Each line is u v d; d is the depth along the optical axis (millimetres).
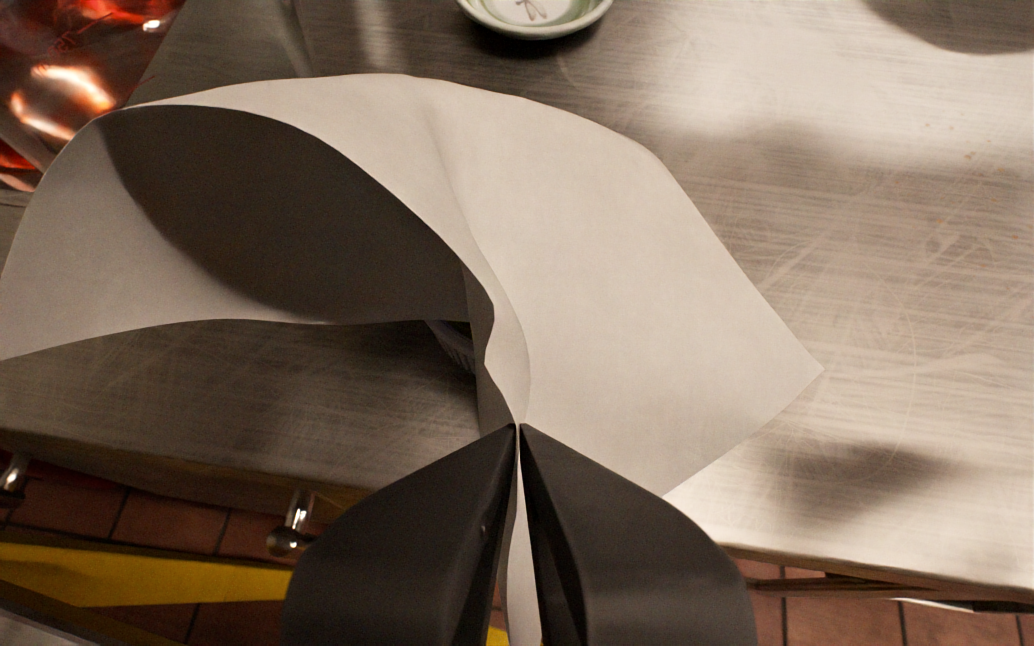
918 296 264
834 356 252
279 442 236
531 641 176
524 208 219
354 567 69
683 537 77
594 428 210
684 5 349
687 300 229
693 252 243
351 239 228
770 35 338
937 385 246
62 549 348
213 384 247
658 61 329
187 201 166
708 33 339
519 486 199
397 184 118
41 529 1075
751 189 290
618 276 216
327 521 913
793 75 324
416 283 217
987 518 223
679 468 221
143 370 249
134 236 158
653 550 73
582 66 327
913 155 299
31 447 584
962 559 216
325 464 232
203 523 1078
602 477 101
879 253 274
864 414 240
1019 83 322
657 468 219
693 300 231
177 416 241
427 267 219
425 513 85
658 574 68
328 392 245
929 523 222
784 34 338
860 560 216
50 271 142
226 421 240
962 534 220
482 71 325
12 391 245
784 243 276
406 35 338
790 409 241
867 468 231
